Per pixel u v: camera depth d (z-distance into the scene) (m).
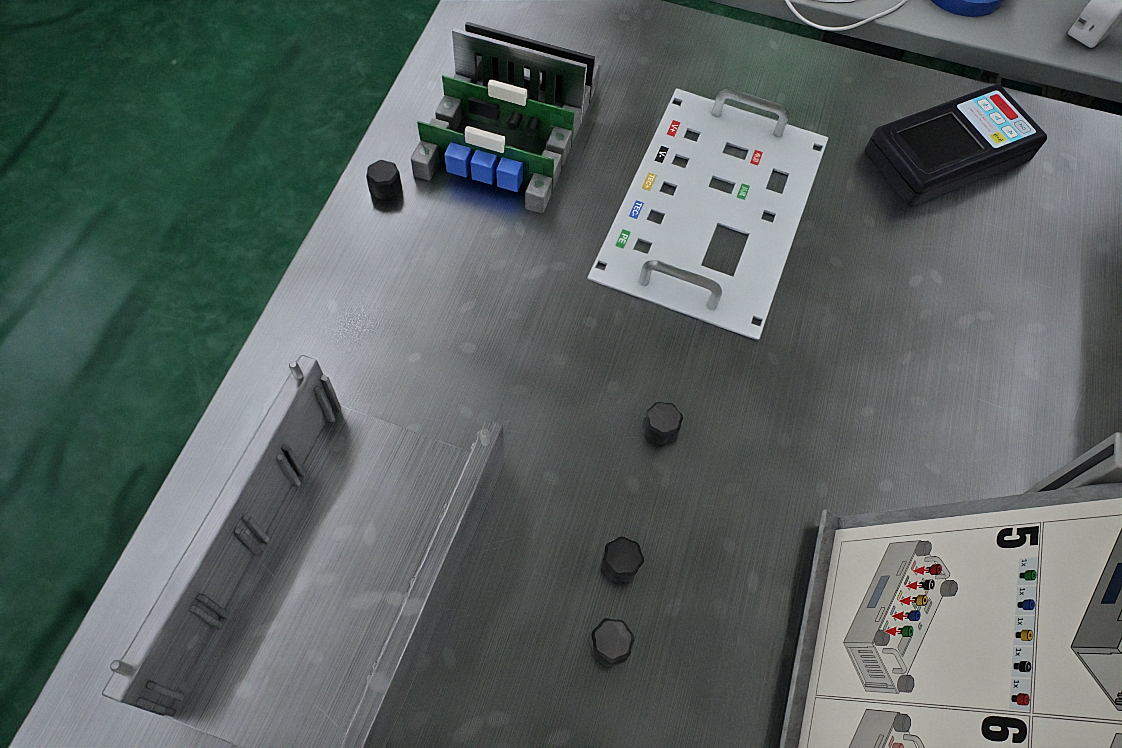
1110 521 0.438
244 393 0.625
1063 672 0.419
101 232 1.734
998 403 0.651
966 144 0.734
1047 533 0.461
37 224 1.735
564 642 0.555
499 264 0.687
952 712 0.453
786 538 0.595
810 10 0.996
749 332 0.664
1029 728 0.419
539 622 0.560
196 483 0.592
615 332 0.663
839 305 0.685
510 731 0.530
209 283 1.692
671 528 0.594
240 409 0.619
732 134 0.756
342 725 0.523
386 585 0.563
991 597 0.468
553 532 0.588
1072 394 0.658
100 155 1.822
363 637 0.547
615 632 0.539
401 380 0.636
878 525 0.555
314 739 0.519
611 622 0.542
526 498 0.598
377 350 0.646
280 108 1.906
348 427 0.612
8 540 1.446
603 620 0.544
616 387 0.642
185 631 0.509
